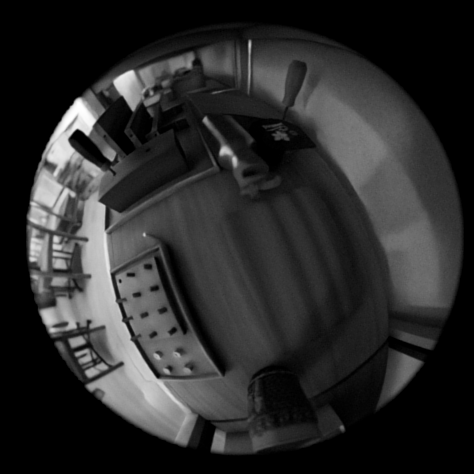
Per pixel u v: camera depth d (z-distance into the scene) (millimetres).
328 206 214
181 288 187
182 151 209
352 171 229
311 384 138
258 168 173
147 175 179
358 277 185
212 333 171
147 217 213
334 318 158
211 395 136
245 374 152
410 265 137
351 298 163
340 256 179
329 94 143
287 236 186
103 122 97
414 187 95
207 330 172
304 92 192
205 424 94
